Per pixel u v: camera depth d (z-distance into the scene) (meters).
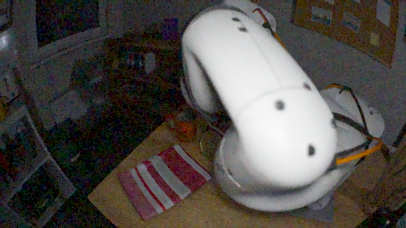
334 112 0.210
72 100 1.102
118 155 1.360
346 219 0.283
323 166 0.082
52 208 0.595
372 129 0.194
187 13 1.178
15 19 0.332
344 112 0.205
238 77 0.104
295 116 0.089
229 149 0.129
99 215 0.828
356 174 0.427
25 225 0.273
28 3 0.392
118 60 1.561
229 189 0.172
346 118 0.191
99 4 1.091
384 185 0.239
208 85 0.169
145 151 0.516
